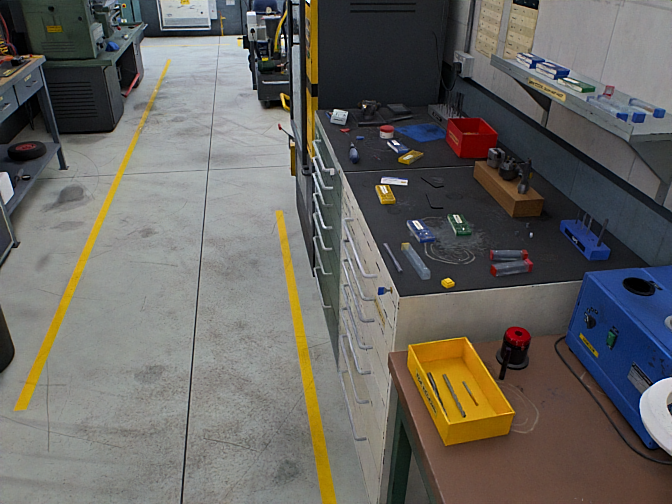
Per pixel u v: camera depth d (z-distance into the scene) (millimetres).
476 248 1418
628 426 1044
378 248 1410
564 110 1696
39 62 3810
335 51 2379
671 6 1237
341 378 2002
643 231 1390
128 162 4459
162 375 2384
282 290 2950
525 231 1502
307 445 2079
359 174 1820
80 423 2147
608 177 1511
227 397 2282
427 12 2358
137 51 6251
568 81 1471
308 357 2500
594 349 1123
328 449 2065
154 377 2373
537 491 921
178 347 2543
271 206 3812
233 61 7719
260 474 1965
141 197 3903
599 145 1539
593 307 1118
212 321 2712
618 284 1100
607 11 1458
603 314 1086
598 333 1107
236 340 2593
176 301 2849
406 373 1161
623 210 1460
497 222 1544
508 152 2022
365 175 1814
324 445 2080
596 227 1529
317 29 2319
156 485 1917
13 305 2792
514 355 1164
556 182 1773
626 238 1456
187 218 3640
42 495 1871
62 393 2281
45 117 4887
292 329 2670
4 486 1897
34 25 4467
